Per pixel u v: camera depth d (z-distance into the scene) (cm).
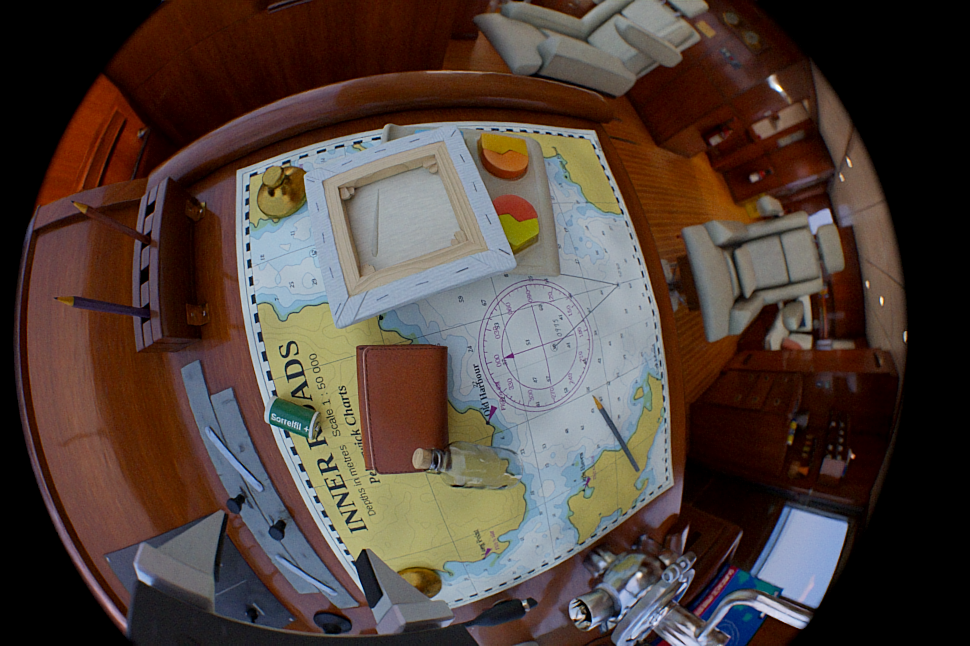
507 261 19.8
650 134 166.1
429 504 23.8
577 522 28.0
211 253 19.1
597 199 29.9
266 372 20.6
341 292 19.0
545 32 68.3
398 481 23.2
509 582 25.6
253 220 20.3
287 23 27.4
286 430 19.0
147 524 9.3
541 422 26.8
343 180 19.1
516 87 24.7
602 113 29.1
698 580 43.6
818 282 47.7
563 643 28.4
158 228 12.3
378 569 8.7
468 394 24.8
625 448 29.1
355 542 21.8
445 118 25.4
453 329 24.9
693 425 156.4
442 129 19.5
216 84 33.2
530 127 28.1
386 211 21.0
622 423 29.7
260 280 20.6
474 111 26.3
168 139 37.0
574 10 107.6
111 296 11.1
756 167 154.7
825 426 56.1
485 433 25.3
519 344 26.3
